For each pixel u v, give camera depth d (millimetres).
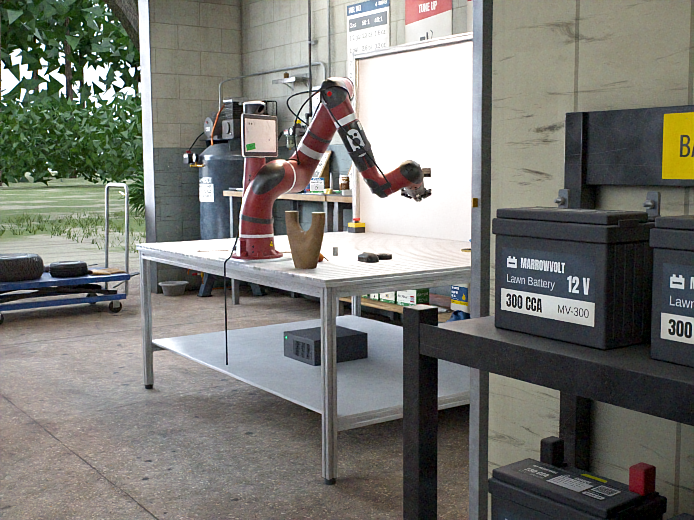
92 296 6457
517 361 1046
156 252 4072
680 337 978
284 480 3064
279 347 4151
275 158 7416
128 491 2973
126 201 6574
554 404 1483
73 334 5728
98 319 6275
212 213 7180
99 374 4631
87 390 4305
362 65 4856
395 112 4646
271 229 3514
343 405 3152
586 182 1358
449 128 4308
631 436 1360
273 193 3450
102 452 3377
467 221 4249
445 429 3634
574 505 1123
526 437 1541
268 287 7663
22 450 3408
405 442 1233
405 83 4562
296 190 3579
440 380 3501
